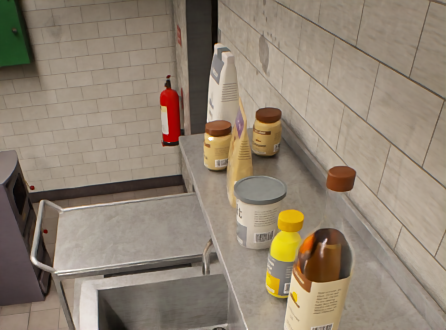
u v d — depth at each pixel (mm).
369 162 846
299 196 1015
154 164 3936
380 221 836
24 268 2840
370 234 846
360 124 860
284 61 1205
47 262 3181
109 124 3654
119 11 3141
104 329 1660
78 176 3920
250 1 1424
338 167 502
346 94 898
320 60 992
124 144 3781
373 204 853
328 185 502
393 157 767
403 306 739
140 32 3243
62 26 3157
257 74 1454
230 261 857
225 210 992
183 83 3162
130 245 1899
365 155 857
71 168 3863
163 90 3287
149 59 3370
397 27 709
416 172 711
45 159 3781
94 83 3433
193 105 3010
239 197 811
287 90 1212
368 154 846
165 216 2049
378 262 826
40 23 3128
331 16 916
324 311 597
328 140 1006
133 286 1662
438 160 656
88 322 1528
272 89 1330
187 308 1766
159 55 3360
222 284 1710
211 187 1071
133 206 2132
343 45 883
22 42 3065
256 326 727
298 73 1123
